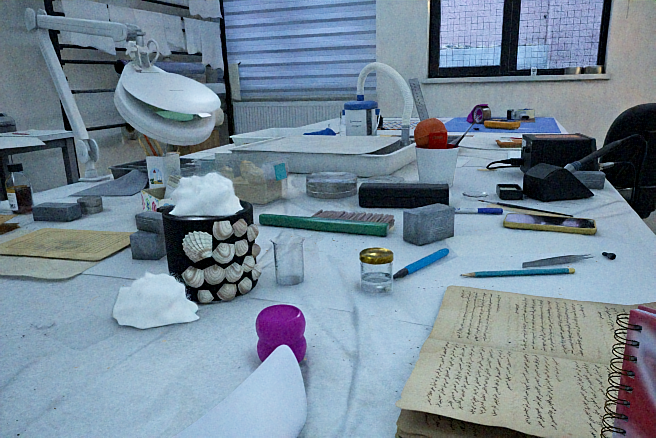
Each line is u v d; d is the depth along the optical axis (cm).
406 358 49.9
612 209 101.8
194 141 113.6
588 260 74.7
